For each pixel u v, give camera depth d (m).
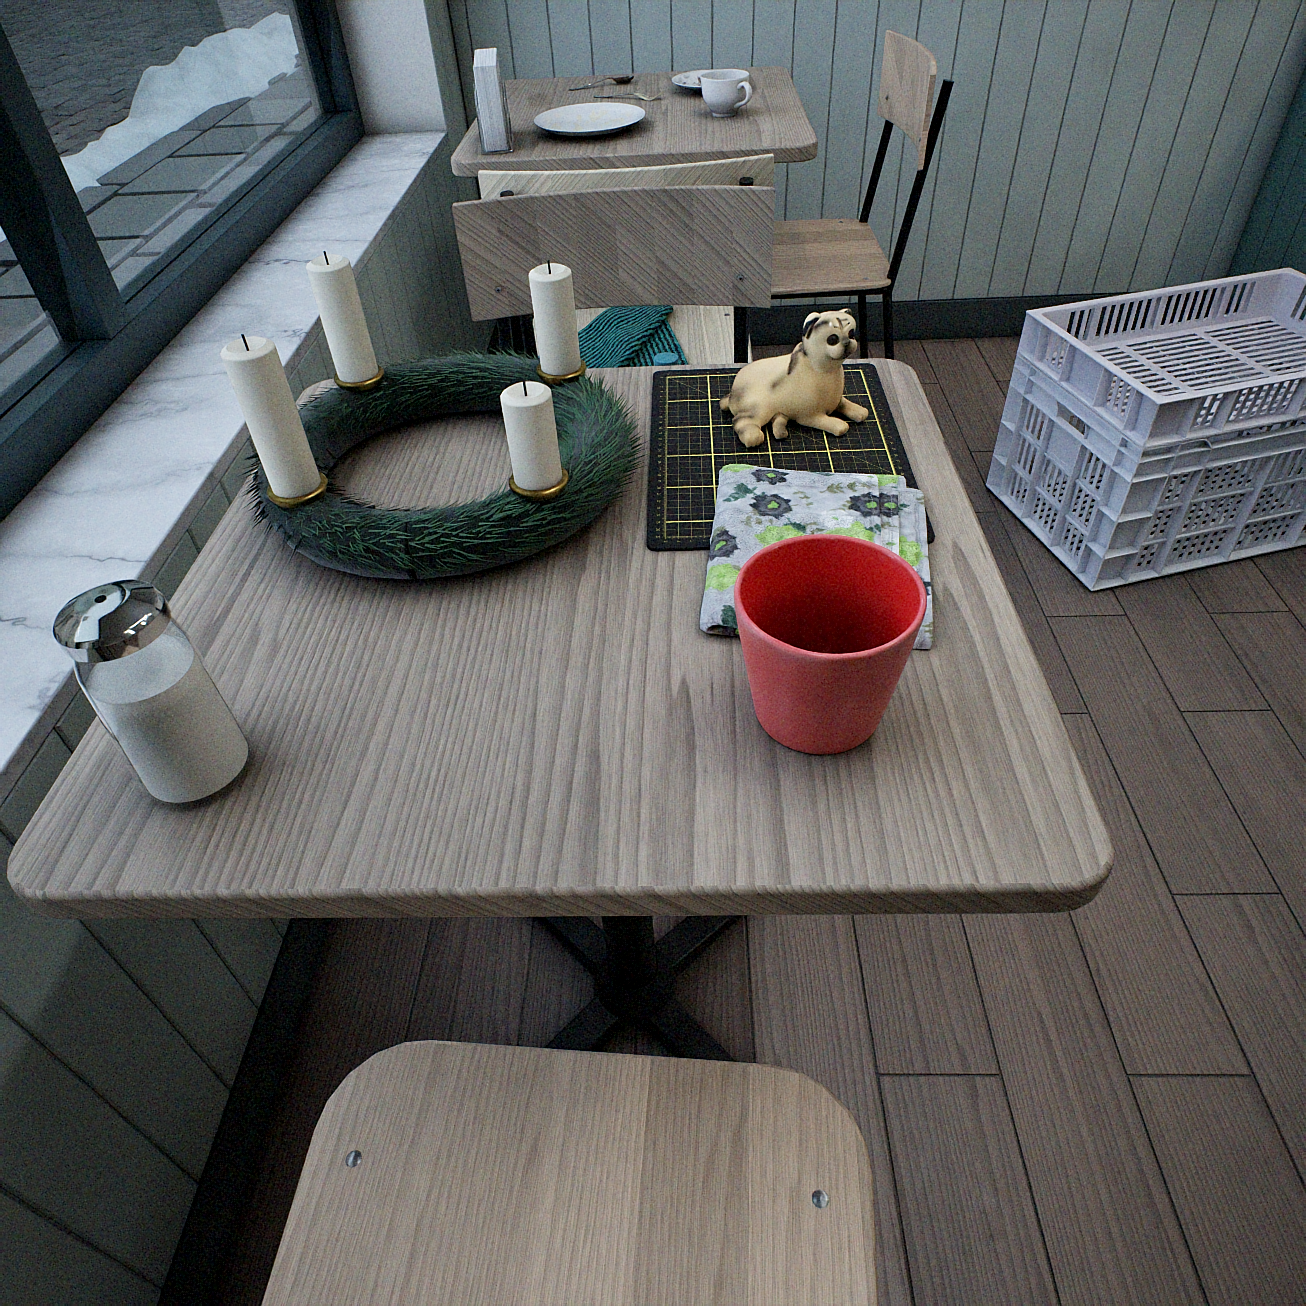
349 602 0.675
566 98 1.825
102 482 1.013
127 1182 0.848
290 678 0.618
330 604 0.674
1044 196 2.360
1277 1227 0.988
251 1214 1.046
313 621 0.661
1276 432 1.620
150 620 0.470
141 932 0.877
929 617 0.620
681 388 0.890
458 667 0.617
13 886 0.506
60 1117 0.762
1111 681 1.596
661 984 1.153
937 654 0.604
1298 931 1.237
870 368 0.901
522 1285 0.594
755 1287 0.587
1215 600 1.738
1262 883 1.293
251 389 0.618
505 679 0.607
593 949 1.222
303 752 0.568
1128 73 2.169
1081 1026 1.158
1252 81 2.174
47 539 0.935
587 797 0.531
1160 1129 1.065
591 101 1.795
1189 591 1.760
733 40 2.142
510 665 0.616
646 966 1.113
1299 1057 1.117
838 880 0.482
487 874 0.496
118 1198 0.835
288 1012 1.178
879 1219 1.012
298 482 0.671
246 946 1.080
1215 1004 1.170
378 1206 0.632
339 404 0.806
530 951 1.274
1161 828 1.369
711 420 0.841
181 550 0.960
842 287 1.775
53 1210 0.751
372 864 0.504
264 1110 1.108
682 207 1.156
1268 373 1.730
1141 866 1.323
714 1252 0.602
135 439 1.082
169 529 0.940
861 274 1.808
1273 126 2.237
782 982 1.220
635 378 0.917
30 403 1.032
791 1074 0.683
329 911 0.502
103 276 1.139
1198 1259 0.971
